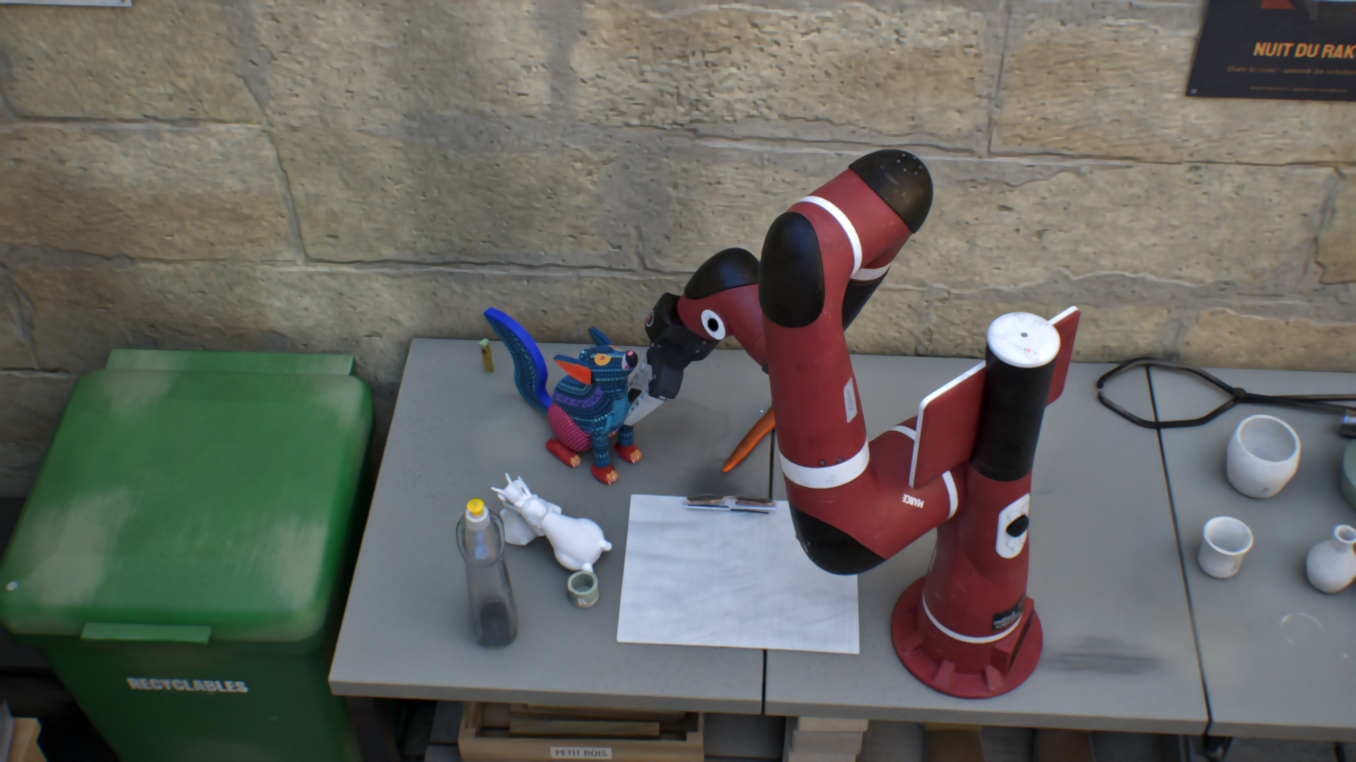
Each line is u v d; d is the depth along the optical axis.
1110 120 2.339
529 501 2.341
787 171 2.440
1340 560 2.325
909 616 2.335
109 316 2.743
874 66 2.294
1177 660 2.297
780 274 1.827
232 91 2.392
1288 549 2.428
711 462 2.547
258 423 2.558
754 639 2.320
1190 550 2.428
